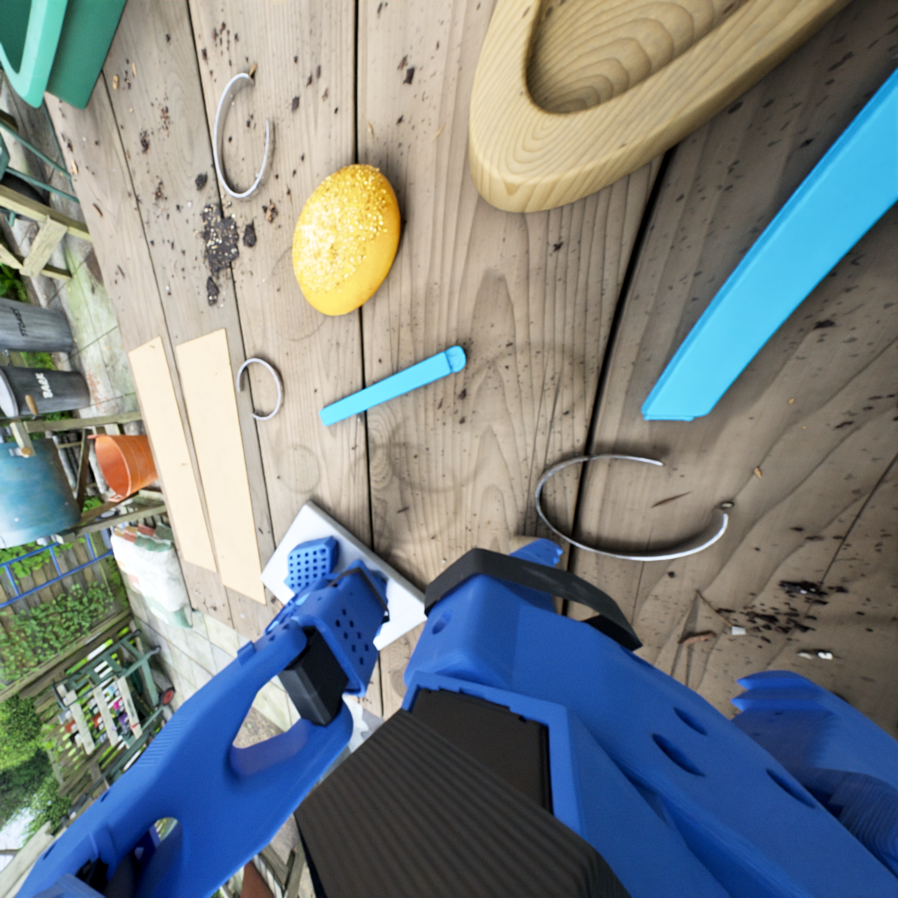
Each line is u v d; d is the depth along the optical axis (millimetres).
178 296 309
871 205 108
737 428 131
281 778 130
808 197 111
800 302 116
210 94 225
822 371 121
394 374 199
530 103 119
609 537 160
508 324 158
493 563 87
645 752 52
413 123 161
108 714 3146
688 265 127
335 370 225
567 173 119
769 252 115
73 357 2494
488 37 123
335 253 171
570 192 129
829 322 117
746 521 137
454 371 177
